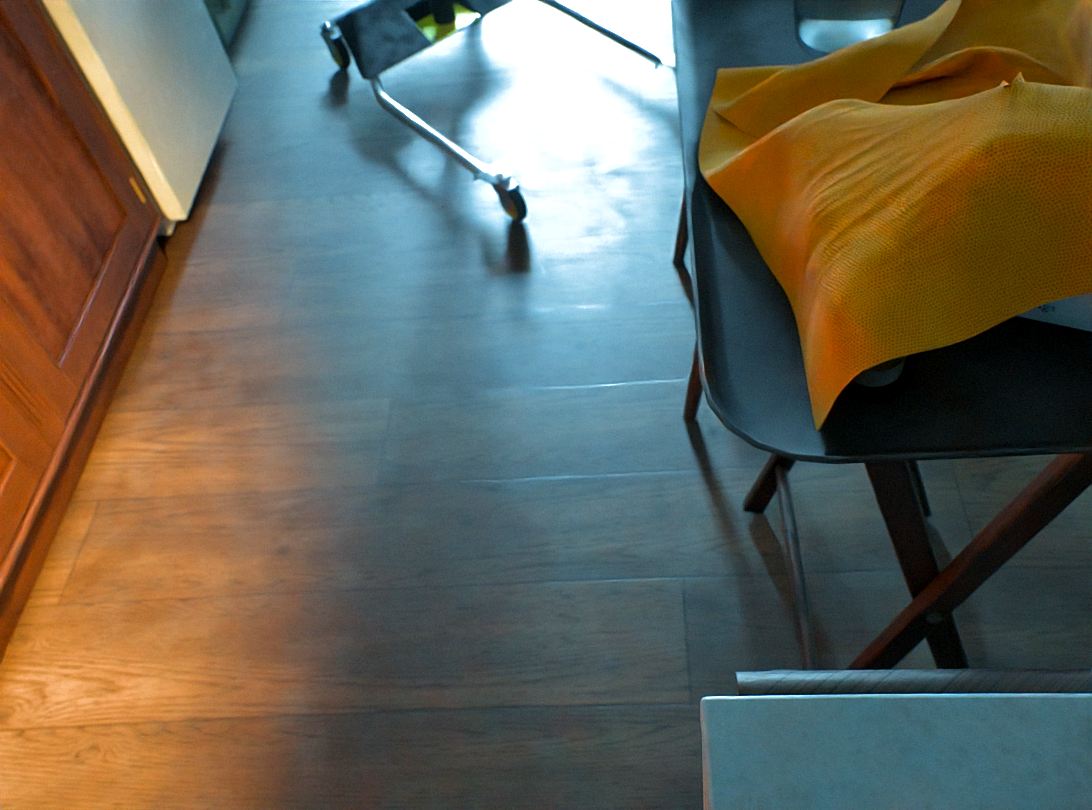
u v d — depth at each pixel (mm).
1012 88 594
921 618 946
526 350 1751
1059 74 795
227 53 2499
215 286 1955
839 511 1470
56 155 1636
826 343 595
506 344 1766
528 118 2188
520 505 1544
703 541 1465
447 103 2260
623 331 1752
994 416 606
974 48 794
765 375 647
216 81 2182
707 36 903
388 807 1277
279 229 2044
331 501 1592
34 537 1563
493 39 2406
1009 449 568
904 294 574
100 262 1736
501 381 1711
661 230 1907
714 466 1547
